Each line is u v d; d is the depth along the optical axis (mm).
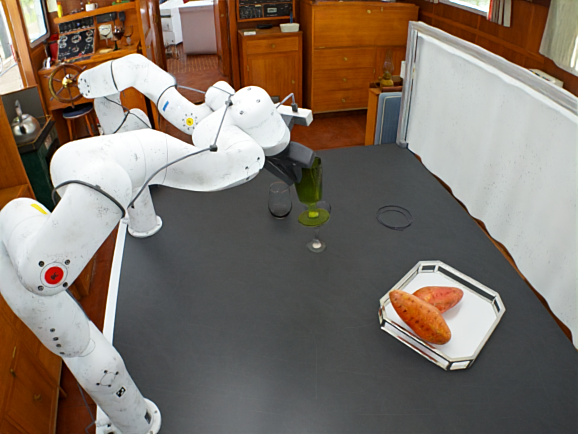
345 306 1112
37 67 2797
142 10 2834
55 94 2896
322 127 3853
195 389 903
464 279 1121
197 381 922
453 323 1033
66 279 444
